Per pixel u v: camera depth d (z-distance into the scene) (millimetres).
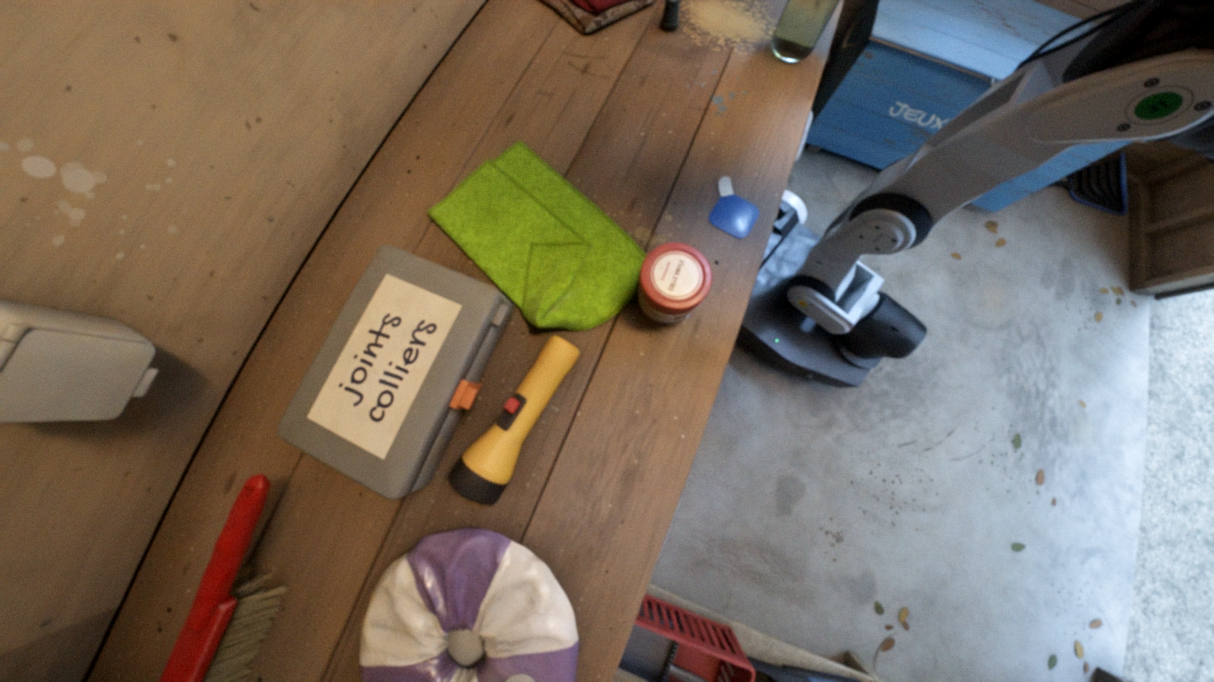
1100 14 327
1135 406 1123
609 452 332
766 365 1198
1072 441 1105
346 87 354
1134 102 290
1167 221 1164
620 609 300
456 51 459
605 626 297
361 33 343
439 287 317
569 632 276
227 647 283
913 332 854
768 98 425
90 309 228
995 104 453
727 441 1143
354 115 376
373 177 413
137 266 247
